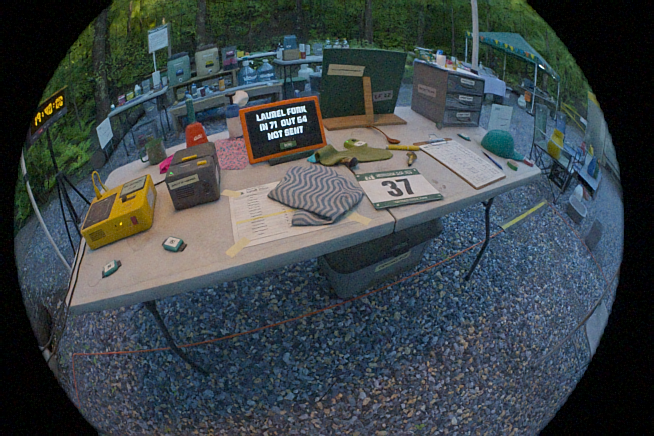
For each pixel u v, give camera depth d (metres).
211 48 2.649
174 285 0.484
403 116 1.149
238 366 1.024
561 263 1.306
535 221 1.676
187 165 0.621
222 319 1.207
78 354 0.831
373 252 1.105
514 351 0.937
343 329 1.179
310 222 0.588
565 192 2.066
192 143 0.904
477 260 1.211
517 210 1.793
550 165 2.451
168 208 0.662
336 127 0.989
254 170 0.782
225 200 0.676
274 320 1.216
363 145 0.839
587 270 1.172
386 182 0.716
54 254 1.455
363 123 1.019
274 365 1.033
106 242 0.546
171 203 0.679
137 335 1.070
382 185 0.704
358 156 0.813
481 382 0.860
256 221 0.609
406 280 1.365
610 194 2.236
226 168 0.799
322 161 0.784
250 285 1.370
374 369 1.011
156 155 0.860
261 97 3.414
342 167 0.779
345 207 0.607
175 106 2.785
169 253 0.537
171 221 0.620
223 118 3.415
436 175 0.751
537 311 1.070
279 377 0.992
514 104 5.682
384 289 1.336
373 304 1.272
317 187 0.668
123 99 2.601
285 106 0.775
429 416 0.792
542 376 0.739
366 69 0.904
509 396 0.739
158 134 3.230
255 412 0.856
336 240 0.573
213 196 0.662
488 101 5.021
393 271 1.319
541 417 0.510
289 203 0.635
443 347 1.050
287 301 1.298
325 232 0.581
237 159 0.839
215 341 1.109
